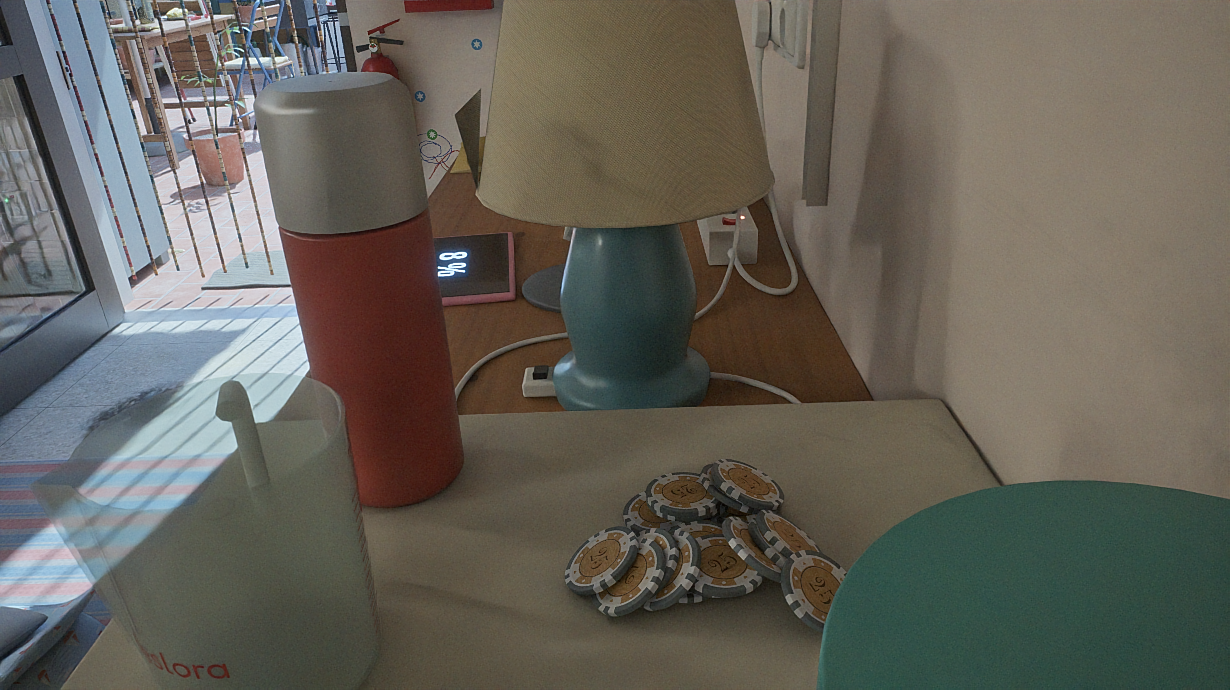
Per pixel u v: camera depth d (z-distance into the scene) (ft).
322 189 1.229
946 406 1.769
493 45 8.339
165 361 8.658
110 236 9.805
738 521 1.292
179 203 13.975
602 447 1.642
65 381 8.339
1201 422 0.977
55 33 9.245
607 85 1.738
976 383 1.610
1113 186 1.136
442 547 1.392
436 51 8.362
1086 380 1.221
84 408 7.832
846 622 0.515
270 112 1.200
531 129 1.818
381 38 8.085
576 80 1.748
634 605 1.199
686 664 1.152
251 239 12.129
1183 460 1.011
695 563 1.215
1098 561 0.555
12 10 8.001
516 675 1.146
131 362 8.667
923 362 1.898
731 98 1.846
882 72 2.121
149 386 8.177
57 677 4.639
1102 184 1.162
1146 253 1.069
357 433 1.416
